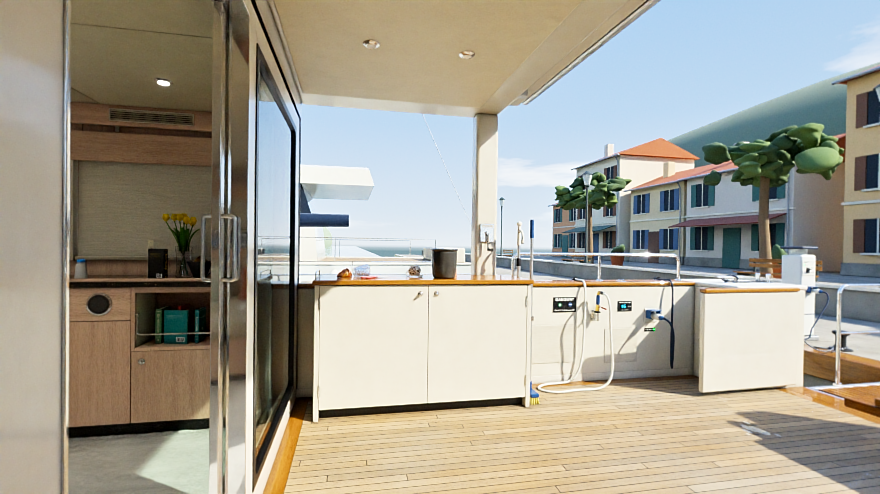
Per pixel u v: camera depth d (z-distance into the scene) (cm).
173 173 270.0
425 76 246.2
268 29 177.7
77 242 260.1
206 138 269.1
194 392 229.3
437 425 246.7
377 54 218.5
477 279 268.9
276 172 284.0
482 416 260.6
